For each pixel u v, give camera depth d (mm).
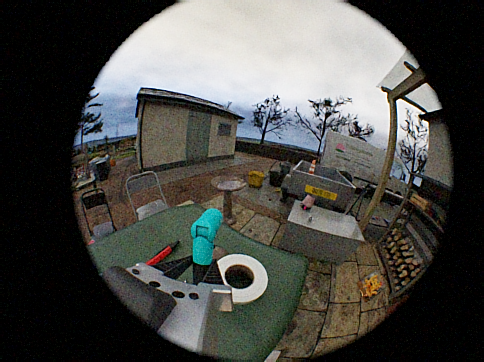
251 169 4214
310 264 878
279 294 201
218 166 3921
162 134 2201
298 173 1562
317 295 490
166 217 400
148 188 1518
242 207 1833
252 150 8338
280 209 1959
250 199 2143
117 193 844
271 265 321
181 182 2175
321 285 592
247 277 254
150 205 698
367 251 861
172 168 2838
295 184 1617
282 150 7325
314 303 410
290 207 2067
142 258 148
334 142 3315
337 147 3301
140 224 269
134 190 558
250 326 83
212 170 3388
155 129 1933
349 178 3318
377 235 1122
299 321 253
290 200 2344
